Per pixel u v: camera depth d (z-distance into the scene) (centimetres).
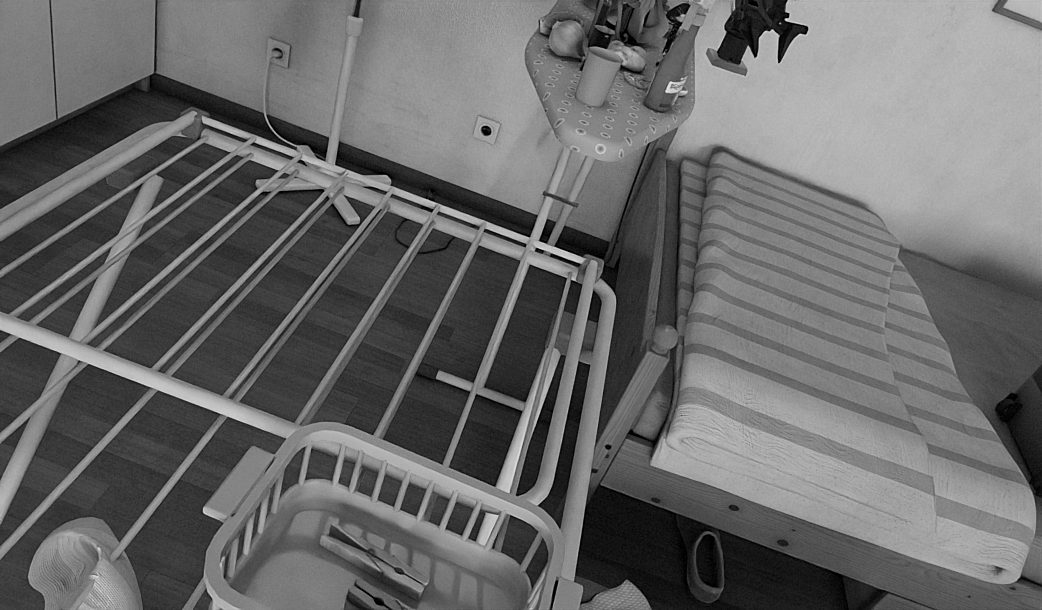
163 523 140.5
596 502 176.0
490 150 257.8
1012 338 210.6
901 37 213.3
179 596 130.6
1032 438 160.6
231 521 38.9
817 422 135.5
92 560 47.3
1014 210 232.2
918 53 214.6
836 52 218.9
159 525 140.0
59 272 184.5
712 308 155.2
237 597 35.8
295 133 268.5
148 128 79.8
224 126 81.8
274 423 51.4
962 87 216.9
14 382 155.5
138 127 247.7
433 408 184.9
